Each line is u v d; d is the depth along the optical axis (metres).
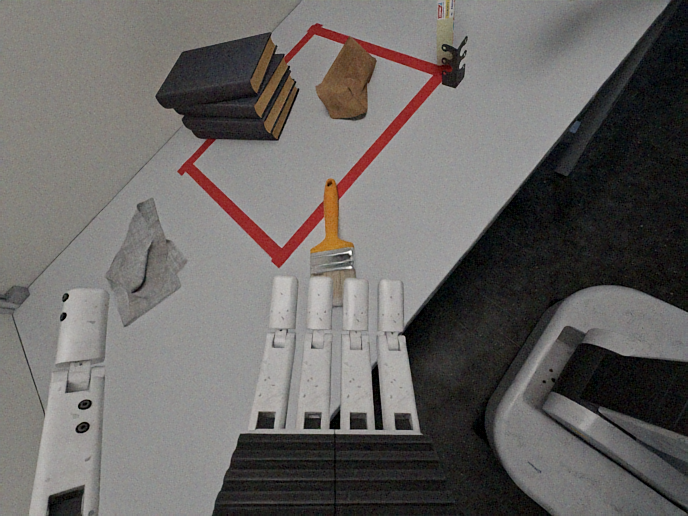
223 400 0.460
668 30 1.244
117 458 0.479
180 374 0.498
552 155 1.207
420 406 1.041
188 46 0.658
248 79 0.518
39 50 0.512
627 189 1.083
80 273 0.662
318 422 0.130
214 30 0.675
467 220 0.444
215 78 0.550
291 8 0.766
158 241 0.621
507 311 1.062
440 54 0.507
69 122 0.590
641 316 0.642
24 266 0.672
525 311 1.046
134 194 0.702
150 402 0.497
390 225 0.478
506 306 1.069
